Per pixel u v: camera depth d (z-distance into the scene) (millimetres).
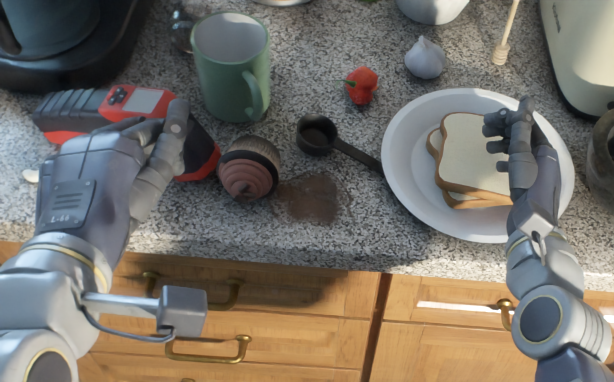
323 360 1051
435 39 950
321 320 941
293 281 860
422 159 837
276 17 924
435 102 870
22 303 423
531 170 682
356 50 916
